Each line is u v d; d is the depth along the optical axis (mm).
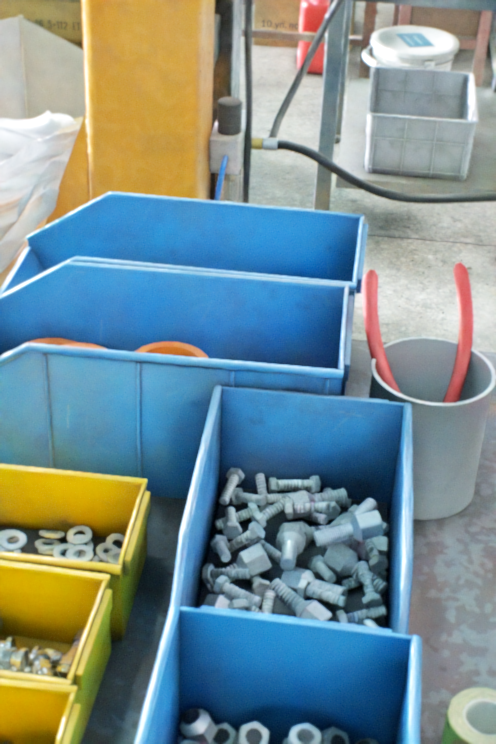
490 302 2875
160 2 1500
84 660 776
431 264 3023
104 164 1632
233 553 934
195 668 773
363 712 774
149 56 1541
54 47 2090
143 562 953
